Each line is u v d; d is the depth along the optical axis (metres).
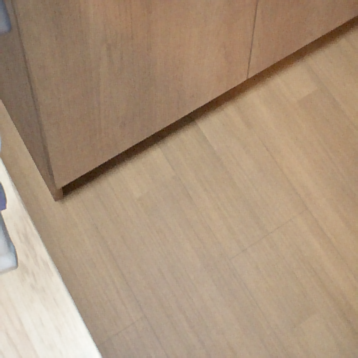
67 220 1.532
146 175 1.582
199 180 1.579
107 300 1.458
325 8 1.590
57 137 1.361
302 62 1.721
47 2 1.116
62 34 1.182
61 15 1.151
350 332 1.439
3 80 1.502
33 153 1.544
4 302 0.535
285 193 1.570
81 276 1.479
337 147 1.622
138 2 1.233
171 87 1.461
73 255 1.498
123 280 1.477
